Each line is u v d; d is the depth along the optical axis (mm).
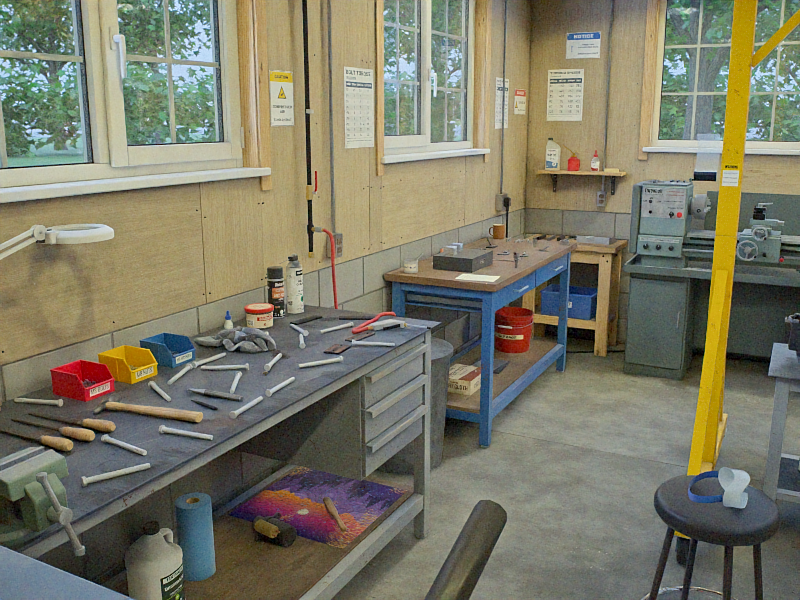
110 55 2412
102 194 2378
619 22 5410
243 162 3069
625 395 4766
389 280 4037
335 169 3542
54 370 2164
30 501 1356
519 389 4387
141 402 2128
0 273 2096
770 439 3047
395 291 4068
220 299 2929
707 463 3349
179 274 2715
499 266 4228
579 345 5835
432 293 4047
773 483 3074
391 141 4096
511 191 5690
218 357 2515
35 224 2178
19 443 1852
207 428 1948
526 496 3484
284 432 2750
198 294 2813
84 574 2468
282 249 3243
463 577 508
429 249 4531
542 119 5805
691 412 4481
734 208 3108
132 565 2218
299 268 3085
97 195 2362
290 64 3158
